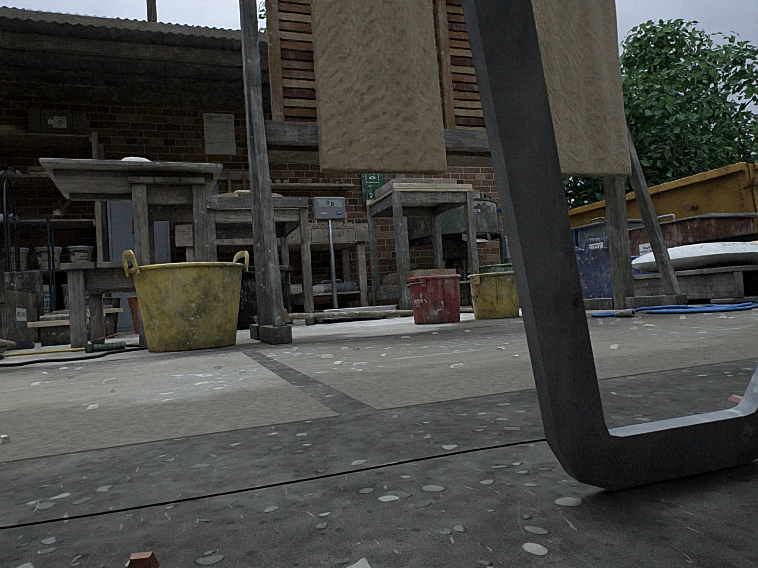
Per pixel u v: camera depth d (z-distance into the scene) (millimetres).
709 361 650
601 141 2097
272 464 345
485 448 352
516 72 227
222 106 5585
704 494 251
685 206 4765
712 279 2191
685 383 524
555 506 249
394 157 1817
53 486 330
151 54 4249
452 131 2061
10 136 4660
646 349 815
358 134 1778
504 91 226
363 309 3237
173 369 1014
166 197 2077
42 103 5089
